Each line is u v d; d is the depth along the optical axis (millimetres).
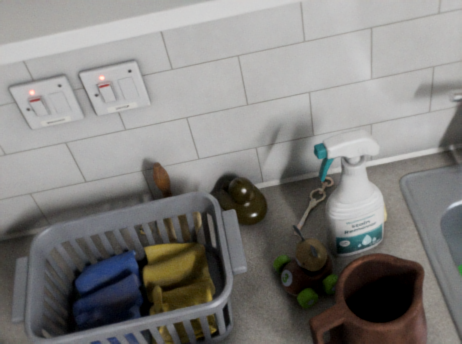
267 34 920
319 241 971
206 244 1068
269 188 1156
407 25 939
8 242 1171
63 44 618
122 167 1085
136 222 1012
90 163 1069
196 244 1055
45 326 931
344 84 1009
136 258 1073
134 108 979
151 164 1089
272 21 905
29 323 886
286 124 1058
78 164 1067
